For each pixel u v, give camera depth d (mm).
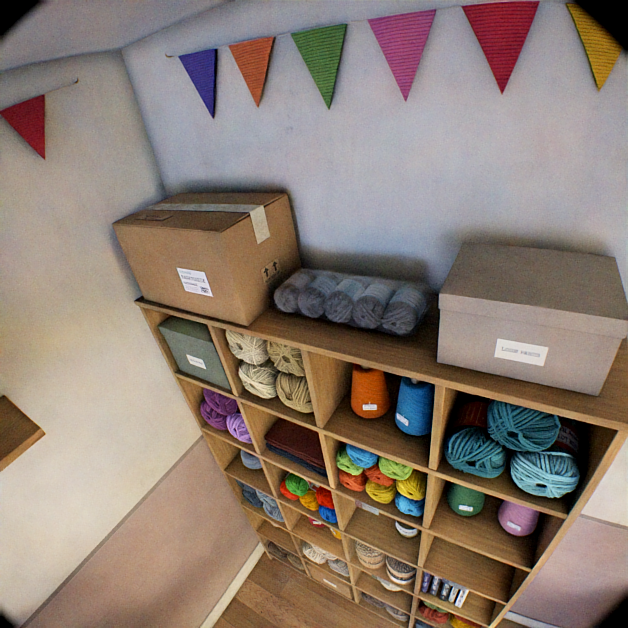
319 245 957
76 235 942
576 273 556
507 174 638
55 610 1029
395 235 829
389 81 650
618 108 486
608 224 590
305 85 735
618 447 513
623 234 584
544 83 527
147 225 846
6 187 771
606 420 496
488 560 1094
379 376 872
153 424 1288
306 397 920
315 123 774
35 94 769
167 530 1434
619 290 501
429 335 724
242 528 1909
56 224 891
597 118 513
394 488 1001
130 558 1288
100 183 966
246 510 1765
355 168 787
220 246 745
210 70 807
